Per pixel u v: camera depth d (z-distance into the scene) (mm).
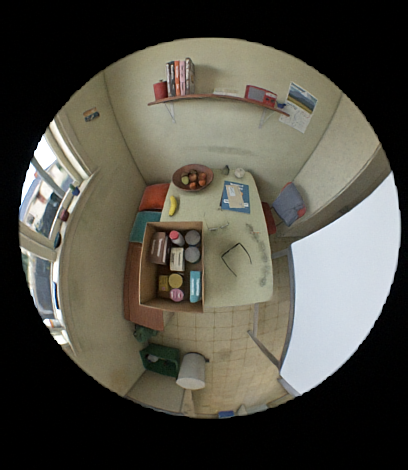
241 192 799
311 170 682
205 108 457
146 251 448
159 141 694
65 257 199
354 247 131
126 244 874
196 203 747
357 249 115
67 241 229
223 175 881
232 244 639
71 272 225
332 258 235
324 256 282
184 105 420
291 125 442
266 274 566
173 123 556
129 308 635
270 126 524
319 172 583
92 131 207
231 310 1054
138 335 532
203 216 707
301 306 337
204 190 799
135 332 536
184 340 846
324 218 789
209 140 731
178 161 932
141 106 338
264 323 950
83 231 372
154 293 464
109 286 550
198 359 627
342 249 189
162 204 1005
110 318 419
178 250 548
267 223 1035
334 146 292
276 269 1264
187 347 795
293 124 425
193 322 975
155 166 955
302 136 490
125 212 850
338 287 164
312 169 665
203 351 776
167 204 738
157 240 489
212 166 1005
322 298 227
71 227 264
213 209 732
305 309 301
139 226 872
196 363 545
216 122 571
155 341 781
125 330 515
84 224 380
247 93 258
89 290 333
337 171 369
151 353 526
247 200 770
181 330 912
